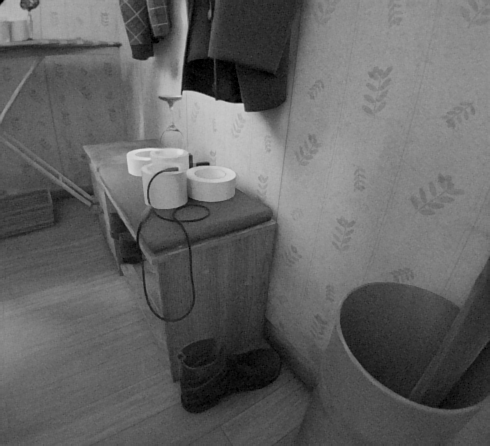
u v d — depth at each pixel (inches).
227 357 26.40
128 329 35.11
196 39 20.42
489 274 11.85
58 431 23.39
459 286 15.88
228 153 33.19
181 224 22.54
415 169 16.58
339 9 17.66
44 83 54.81
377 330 18.39
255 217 26.08
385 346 18.84
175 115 42.97
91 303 38.32
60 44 42.50
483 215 14.06
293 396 29.09
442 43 13.48
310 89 21.47
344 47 18.22
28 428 22.92
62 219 57.97
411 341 17.65
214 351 27.48
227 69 22.26
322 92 20.65
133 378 29.40
